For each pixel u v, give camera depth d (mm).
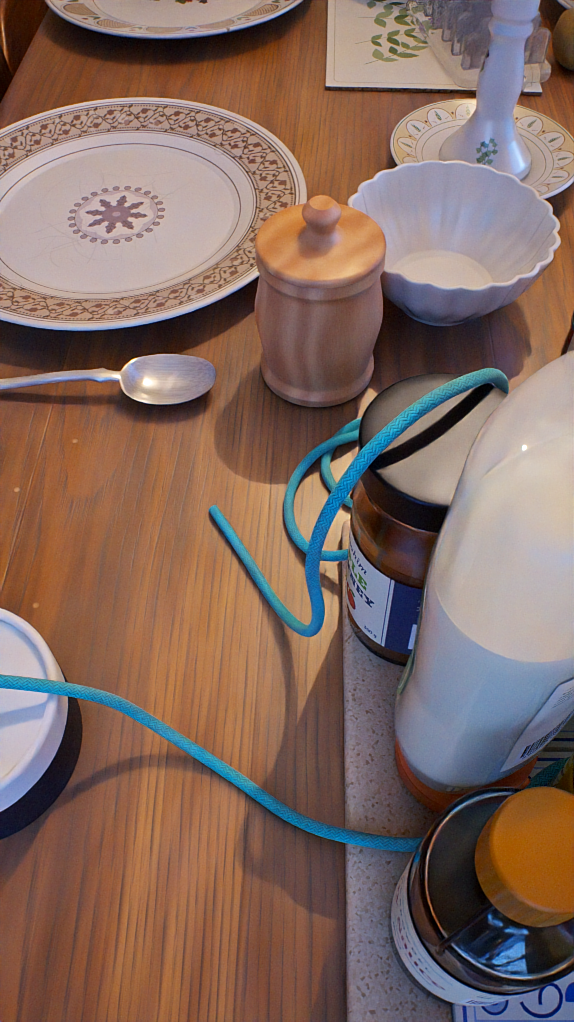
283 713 365
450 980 237
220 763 347
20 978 304
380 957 297
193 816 340
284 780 348
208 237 547
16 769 303
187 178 588
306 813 340
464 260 530
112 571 408
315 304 407
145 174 591
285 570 408
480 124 564
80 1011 298
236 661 380
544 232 484
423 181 517
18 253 540
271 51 717
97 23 709
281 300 414
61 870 327
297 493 435
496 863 191
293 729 361
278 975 305
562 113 654
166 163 599
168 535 421
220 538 419
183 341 502
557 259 546
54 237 550
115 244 544
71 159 604
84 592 402
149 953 310
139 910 319
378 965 295
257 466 446
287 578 405
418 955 250
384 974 293
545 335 503
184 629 390
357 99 667
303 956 309
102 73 698
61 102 670
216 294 492
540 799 199
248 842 333
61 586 404
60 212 566
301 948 310
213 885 324
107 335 506
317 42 726
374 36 724
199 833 336
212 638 387
